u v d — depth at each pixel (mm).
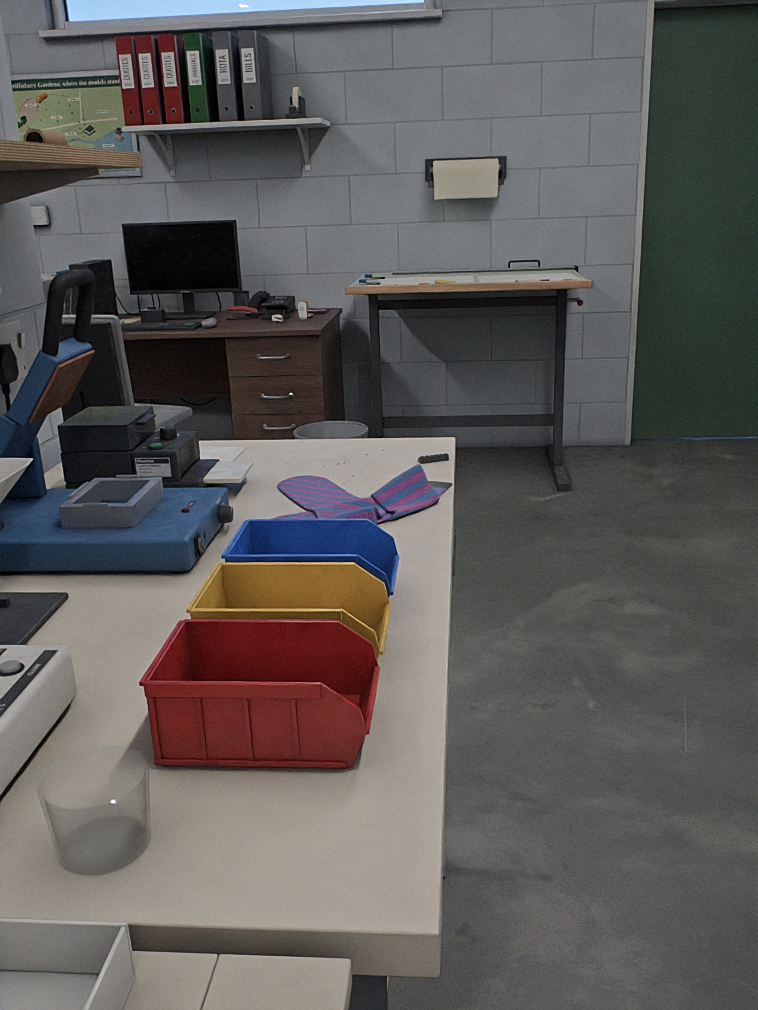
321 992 511
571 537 3561
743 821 1967
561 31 4146
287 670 794
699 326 4629
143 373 4599
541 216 4413
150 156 4464
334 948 558
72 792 691
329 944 558
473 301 4140
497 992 1575
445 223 4458
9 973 526
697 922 1706
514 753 2230
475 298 4138
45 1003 506
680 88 4281
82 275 1072
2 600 987
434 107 4292
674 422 4799
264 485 1393
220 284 4373
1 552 1081
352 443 1603
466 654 2707
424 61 4231
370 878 594
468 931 1705
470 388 4716
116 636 933
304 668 792
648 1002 1545
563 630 2829
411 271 4387
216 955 539
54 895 590
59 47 4334
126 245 4347
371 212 4469
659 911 1735
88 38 4311
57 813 668
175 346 4541
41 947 520
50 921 514
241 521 1245
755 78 4242
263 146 4408
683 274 4552
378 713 779
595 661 2641
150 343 4546
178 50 4094
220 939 563
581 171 4333
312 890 586
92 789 694
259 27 4235
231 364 3997
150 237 4326
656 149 4375
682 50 4228
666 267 4548
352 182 4430
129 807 672
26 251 1531
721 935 1675
